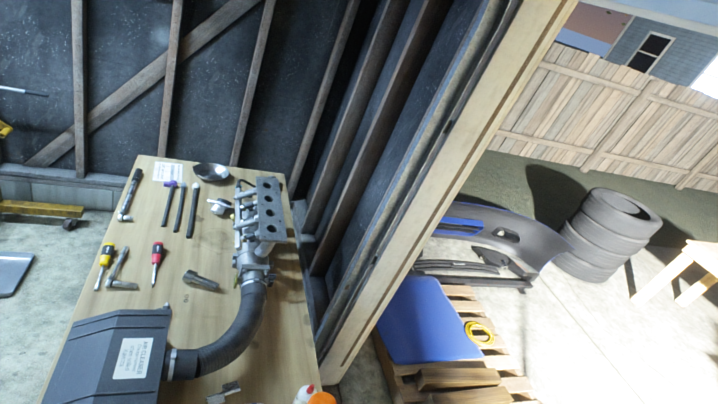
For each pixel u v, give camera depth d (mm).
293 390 1155
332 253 2290
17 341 1825
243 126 2515
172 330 1200
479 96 1188
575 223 3733
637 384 2809
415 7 1838
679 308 3880
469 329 2557
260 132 2661
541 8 1058
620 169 7228
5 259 2152
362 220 2013
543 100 5864
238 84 2430
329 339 1829
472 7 1422
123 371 911
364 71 2064
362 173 1976
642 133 6773
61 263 2238
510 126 6043
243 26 2233
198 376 1001
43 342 1855
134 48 2181
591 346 3006
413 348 2317
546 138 6352
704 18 597
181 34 2189
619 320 3404
